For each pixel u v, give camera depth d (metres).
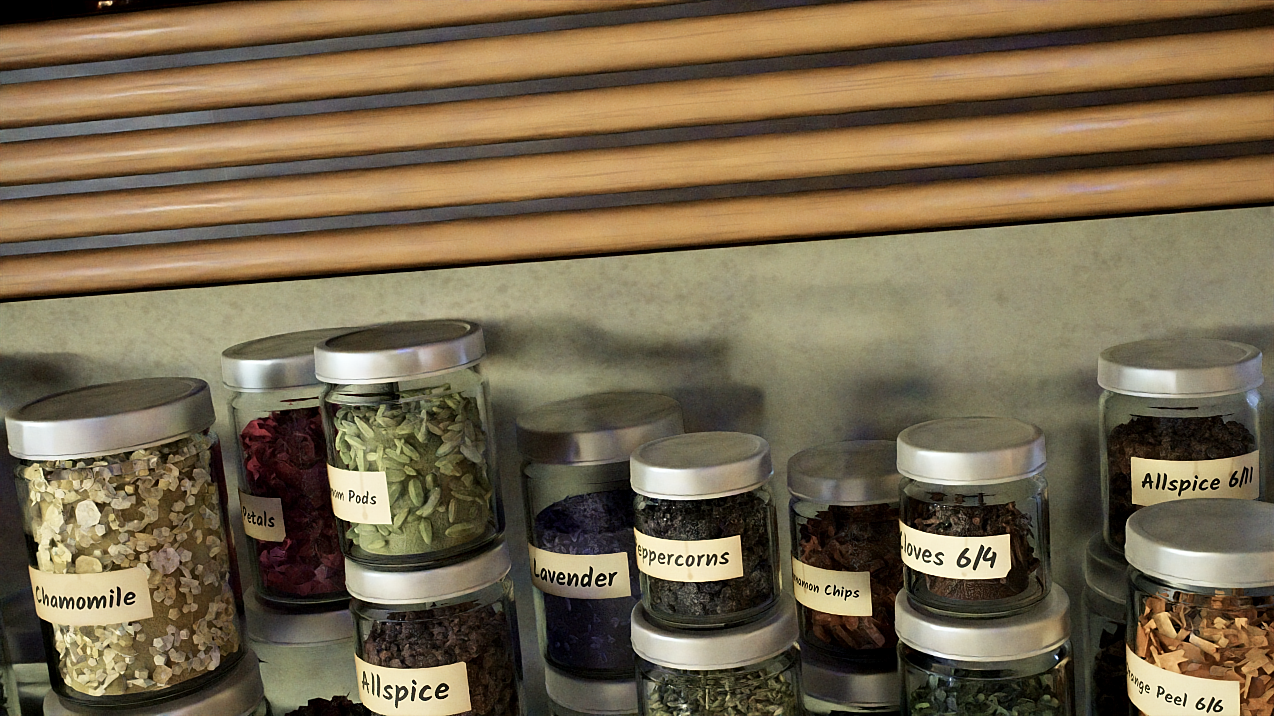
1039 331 0.725
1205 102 0.460
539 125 0.484
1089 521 0.741
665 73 0.487
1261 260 0.705
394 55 0.485
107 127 0.513
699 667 0.565
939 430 0.579
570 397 0.760
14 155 0.508
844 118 0.483
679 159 0.480
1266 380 0.716
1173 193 0.464
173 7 0.497
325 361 0.569
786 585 0.767
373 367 0.558
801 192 0.487
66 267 0.514
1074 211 0.470
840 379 0.741
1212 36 0.456
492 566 0.595
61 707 0.593
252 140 0.496
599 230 0.488
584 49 0.477
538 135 0.487
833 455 0.698
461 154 0.500
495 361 0.761
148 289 0.518
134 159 0.502
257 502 0.678
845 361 0.739
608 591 0.668
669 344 0.748
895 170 0.484
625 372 0.754
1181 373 0.611
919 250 0.724
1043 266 0.718
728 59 0.477
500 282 0.752
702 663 0.564
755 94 0.473
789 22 0.468
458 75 0.484
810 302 0.735
